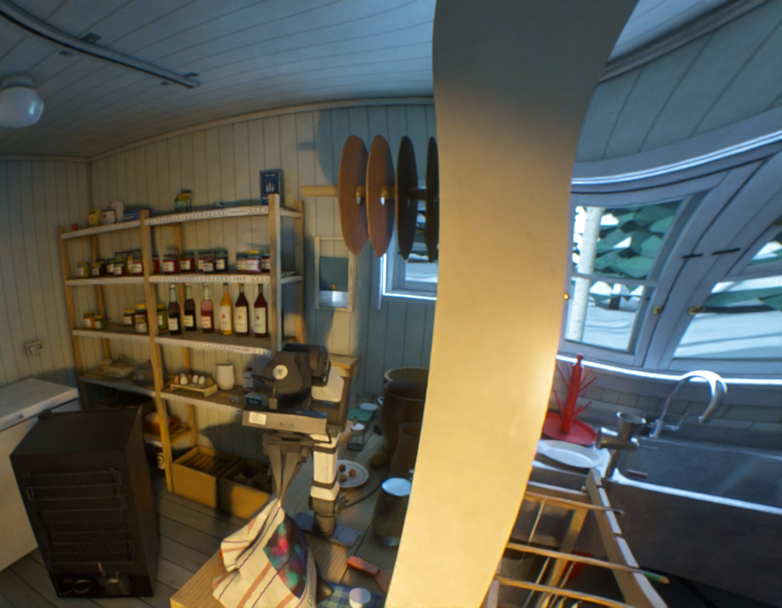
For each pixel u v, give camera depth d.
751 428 1.197
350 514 1.208
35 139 1.876
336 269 1.982
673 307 1.217
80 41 0.931
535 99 0.253
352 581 0.954
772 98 1.011
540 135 0.260
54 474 1.591
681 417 1.243
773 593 0.943
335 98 1.600
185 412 2.901
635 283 1.267
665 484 1.299
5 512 1.965
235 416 2.671
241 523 2.456
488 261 0.333
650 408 1.327
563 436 1.393
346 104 1.616
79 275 2.618
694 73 1.039
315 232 1.978
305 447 0.705
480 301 0.351
